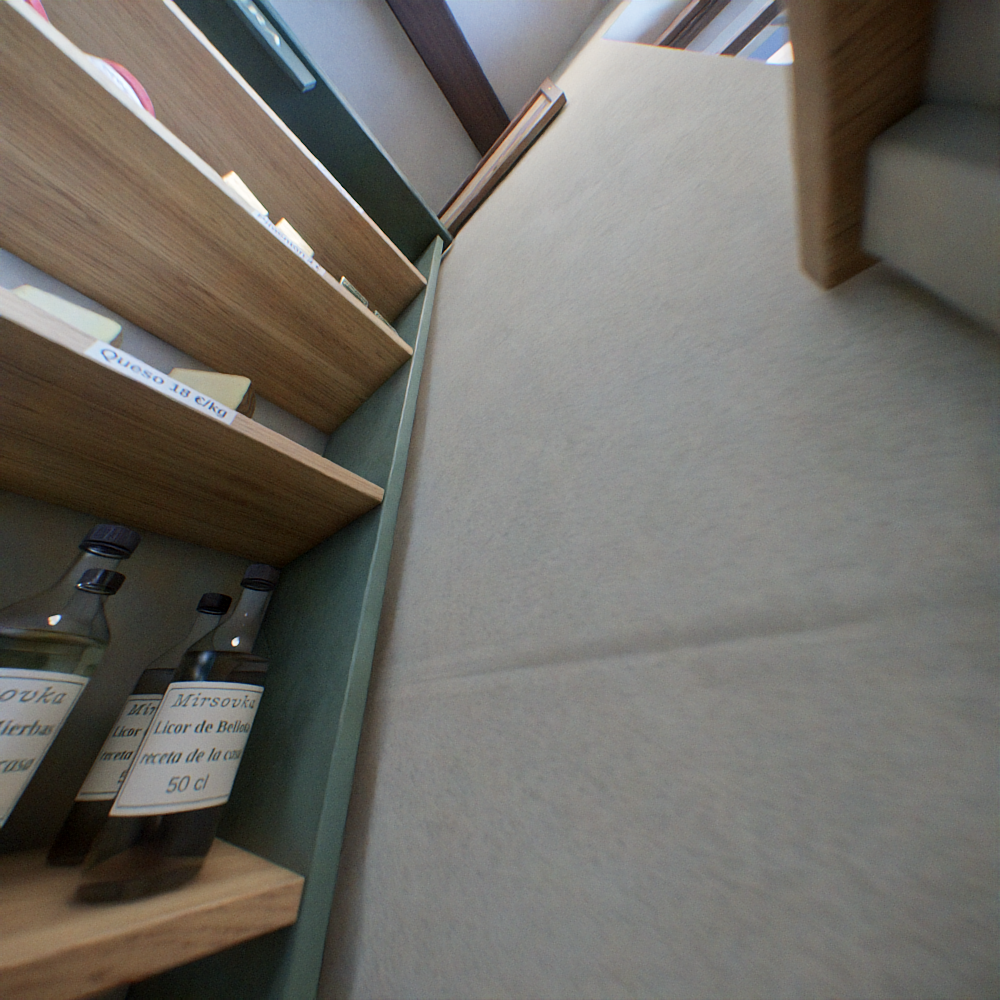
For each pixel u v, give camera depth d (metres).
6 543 0.386
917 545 0.156
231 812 0.354
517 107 1.214
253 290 0.532
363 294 0.813
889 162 0.159
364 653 0.338
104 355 0.272
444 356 0.666
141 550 0.471
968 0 0.125
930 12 0.136
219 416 0.322
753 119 0.355
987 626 0.135
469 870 0.223
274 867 0.264
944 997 0.110
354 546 0.436
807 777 0.148
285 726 0.357
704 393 0.260
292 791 0.300
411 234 0.985
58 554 0.412
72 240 0.474
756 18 0.638
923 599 0.148
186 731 0.258
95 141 0.396
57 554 0.412
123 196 0.437
